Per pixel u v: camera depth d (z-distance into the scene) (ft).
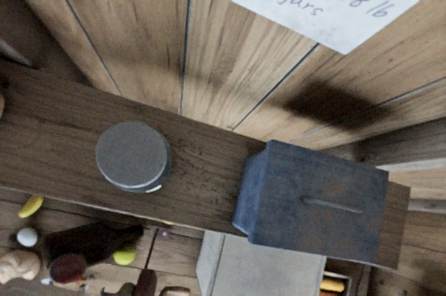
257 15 0.795
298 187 0.999
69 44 1.299
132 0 0.866
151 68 1.340
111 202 1.222
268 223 0.961
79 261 2.022
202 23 0.893
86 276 2.684
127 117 1.255
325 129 1.608
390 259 1.633
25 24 1.057
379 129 1.415
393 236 1.646
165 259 2.896
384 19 0.698
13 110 1.134
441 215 3.082
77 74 1.577
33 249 2.570
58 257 2.002
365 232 1.072
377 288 3.674
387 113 1.215
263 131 1.958
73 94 1.197
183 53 1.121
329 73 1.007
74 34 1.187
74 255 2.033
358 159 1.598
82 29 1.130
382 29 0.737
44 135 1.160
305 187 1.006
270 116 1.614
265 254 2.227
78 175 1.190
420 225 3.298
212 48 1.028
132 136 0.870
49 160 1.162
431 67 0.845
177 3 0.827
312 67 0.995
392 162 1.334
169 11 0.874
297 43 0.879
